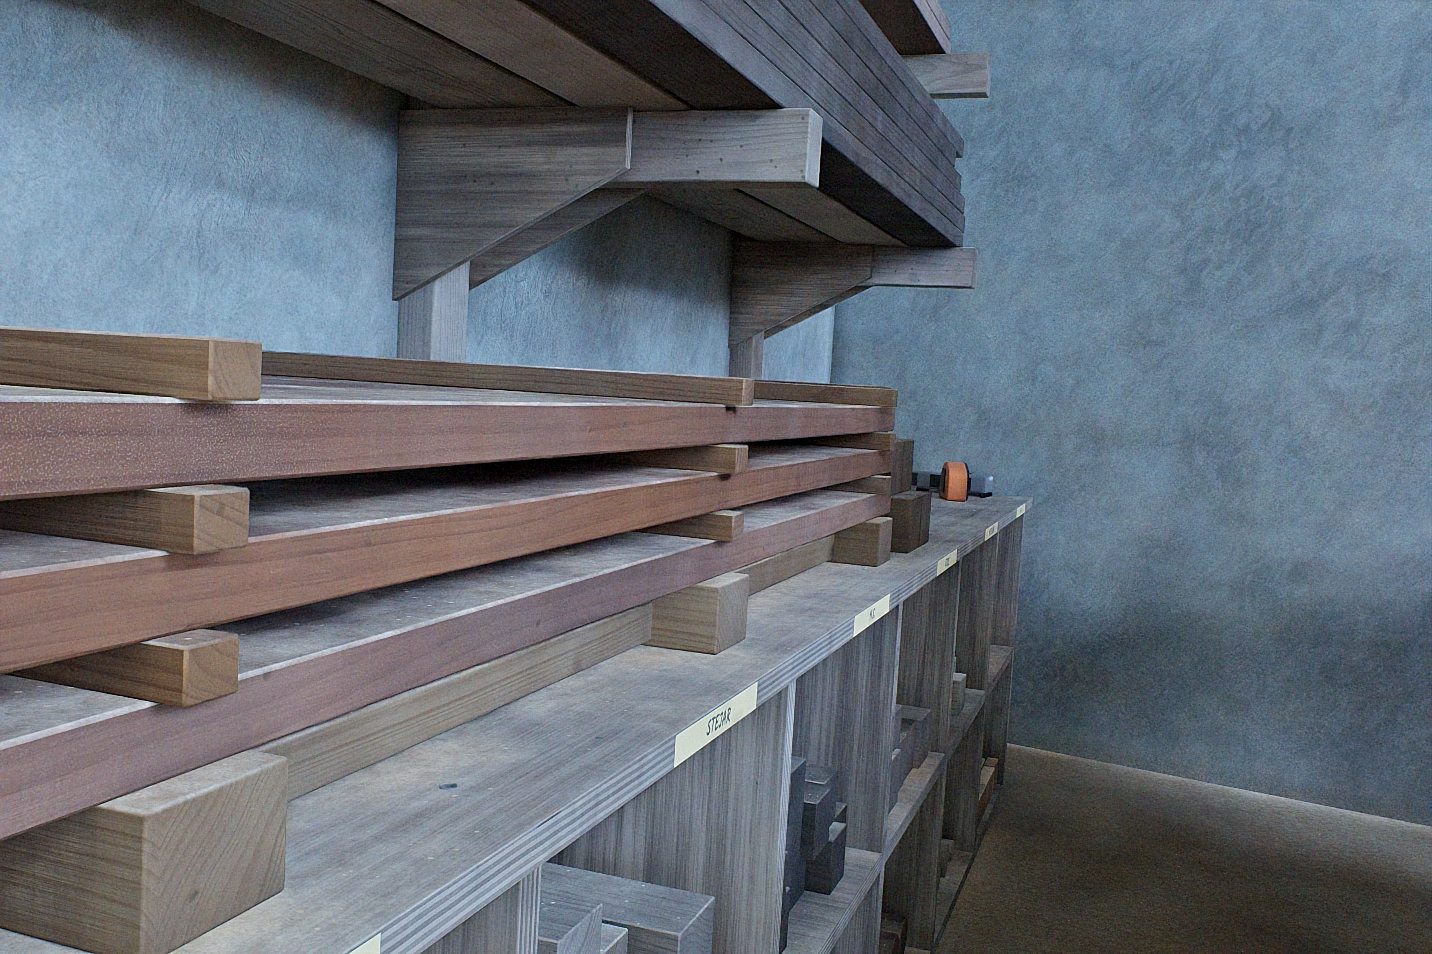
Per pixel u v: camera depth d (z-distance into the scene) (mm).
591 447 620
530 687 648
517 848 460
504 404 535
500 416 532
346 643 447
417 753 553
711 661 771
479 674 597
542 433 570
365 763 515
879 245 2259
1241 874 2146
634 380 820
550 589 592
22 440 309
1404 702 2477
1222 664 2644
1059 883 2058
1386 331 2469
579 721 620
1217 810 2484
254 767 385
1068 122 2763
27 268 902
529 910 501
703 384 805
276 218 1146
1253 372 2593
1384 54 2453
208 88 1054
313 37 1035
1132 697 2739
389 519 463
